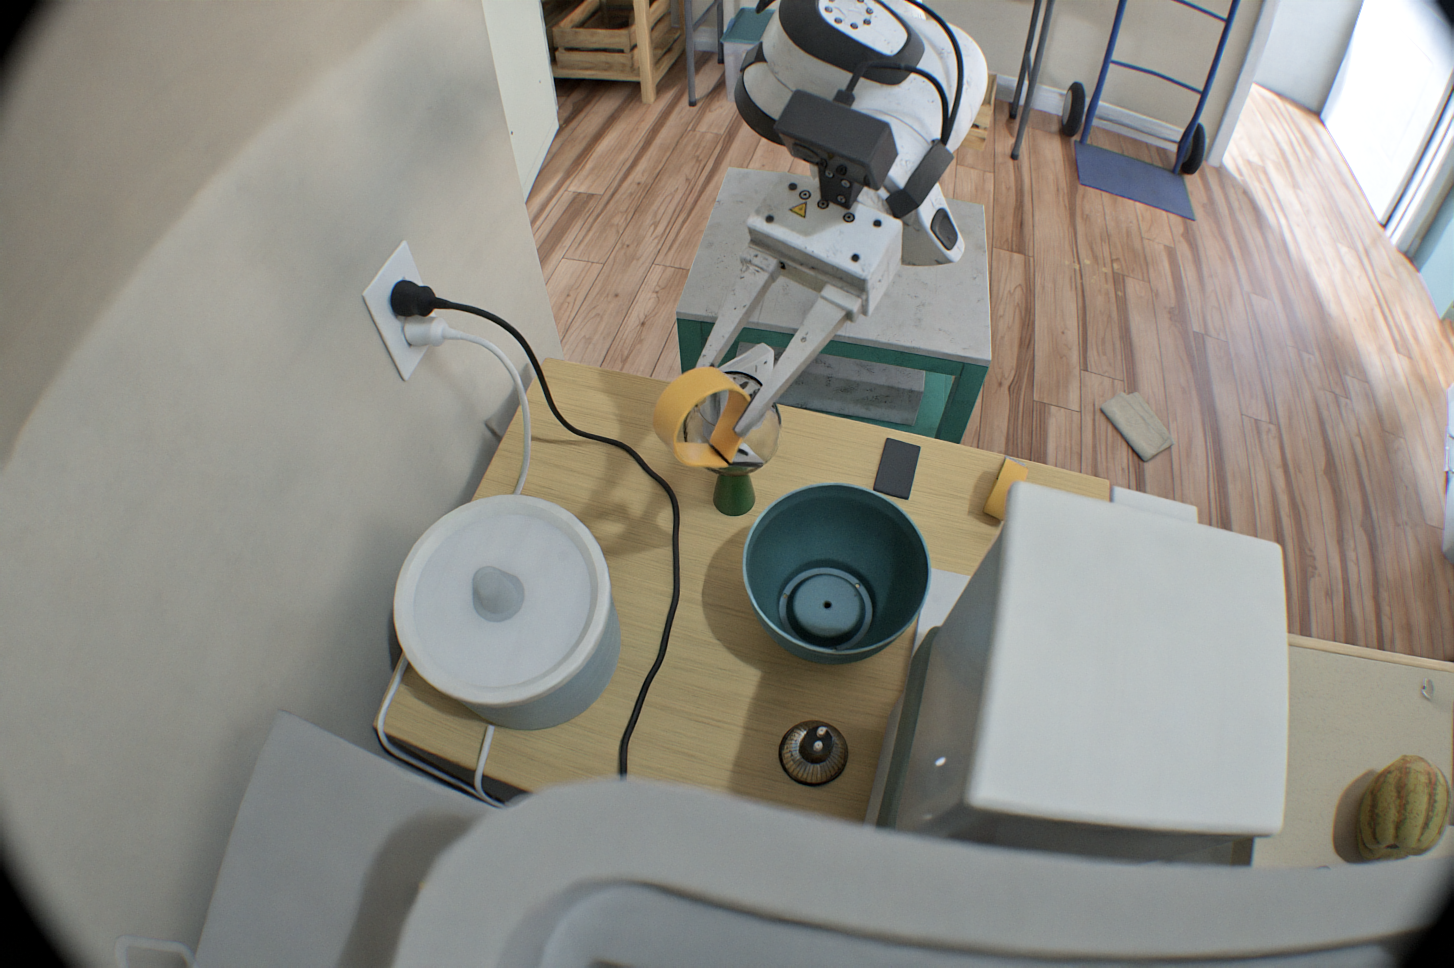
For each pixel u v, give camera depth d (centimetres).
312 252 49.0
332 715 62.4
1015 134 218.2
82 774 31.1
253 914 39.0
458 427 78.5
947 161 50.2
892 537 69.7
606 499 80.1
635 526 78.3
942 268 117.5
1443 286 179.7
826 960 16.2
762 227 50.3
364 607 66.2
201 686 44.0
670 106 224.0
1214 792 29.1
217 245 39.1
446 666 58.1
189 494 41.3
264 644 51.5
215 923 38.0
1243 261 188.7
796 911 13.2
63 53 21.4
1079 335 168.7
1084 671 33.2
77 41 22.0
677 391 48.5
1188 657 33.1
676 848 14.0
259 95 38.0
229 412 44.1
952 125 49.5
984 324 110.8
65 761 29.6
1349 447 150.6
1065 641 34.1
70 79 22.7
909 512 78.9
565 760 64.9
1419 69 164.3
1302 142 241.2
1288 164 227.3
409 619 60.0
